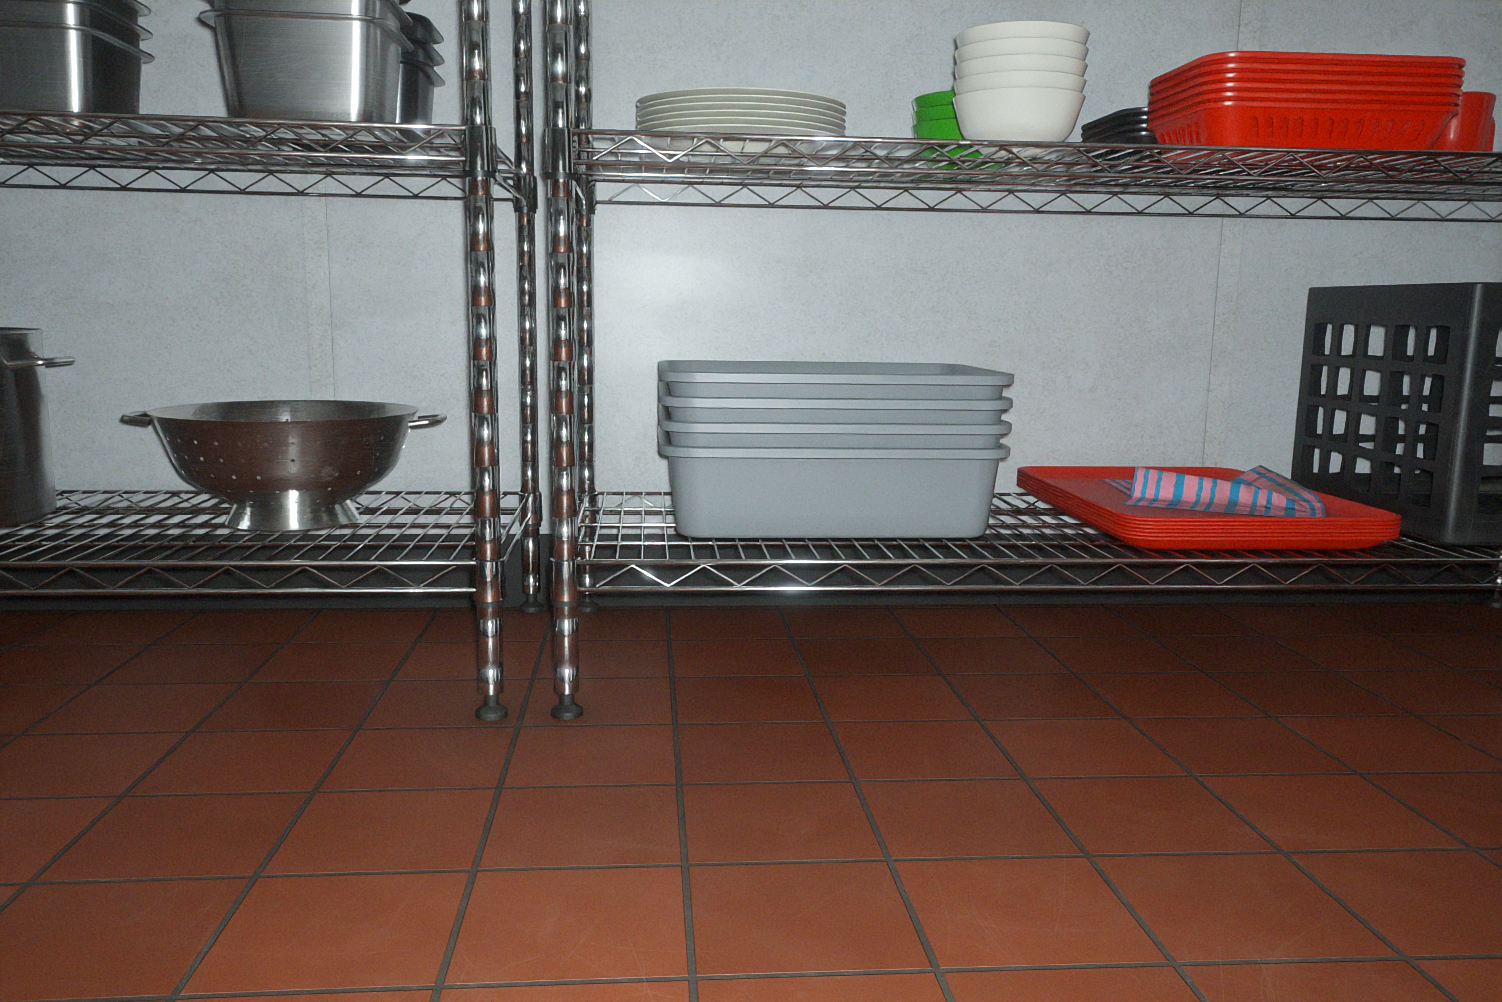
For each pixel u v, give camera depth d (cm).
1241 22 158.9
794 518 129.4
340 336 156.3
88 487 156.9
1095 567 170.0
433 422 133.8
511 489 161.6
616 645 146.1
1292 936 80.5
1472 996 73.9
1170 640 152.4
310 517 131.7
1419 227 166.0
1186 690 132.3
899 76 156.8
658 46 153.6
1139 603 171.5
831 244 159.7
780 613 162.6
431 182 154.1
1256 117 120.5
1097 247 162.7
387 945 77.4
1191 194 161.0
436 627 152.9
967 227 160.8
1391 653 148.3
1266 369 167.6
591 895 84.3
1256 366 167.4
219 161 139.8
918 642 149.5
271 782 103.2
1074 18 157.4
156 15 148.1
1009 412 165.6
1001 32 119.8
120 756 108.6
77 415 155.3
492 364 113.9
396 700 124.8
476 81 109.2
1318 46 160.7
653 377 160.6
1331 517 126.2
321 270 154.4
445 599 162.9
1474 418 129.6
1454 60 120.5
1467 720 124.2
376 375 157.6
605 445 161.6
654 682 132.0
